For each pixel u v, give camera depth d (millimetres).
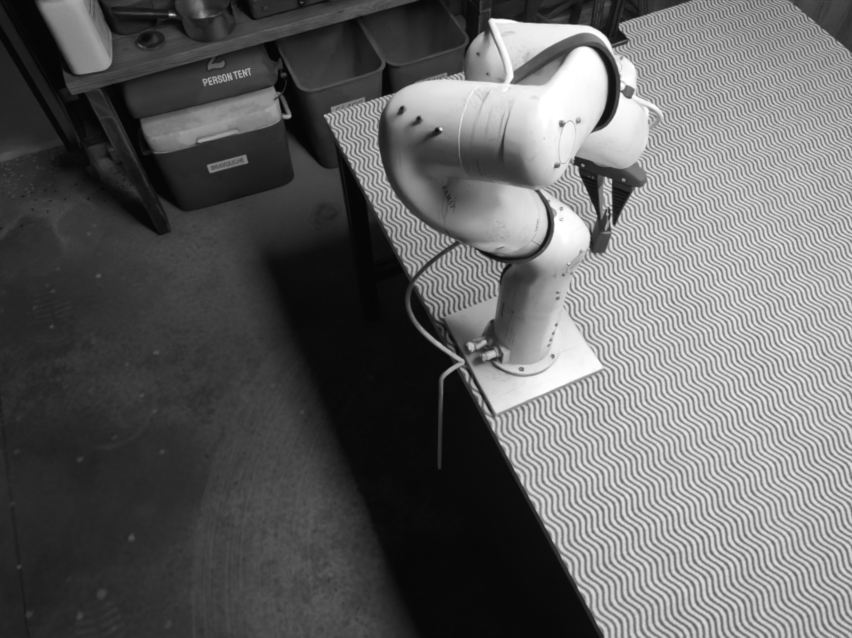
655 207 1285
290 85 2463
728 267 1211
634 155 877
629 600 929
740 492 1003
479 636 1585
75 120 2241
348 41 2284
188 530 1721
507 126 567
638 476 1018
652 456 1033
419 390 1912
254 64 1979
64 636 1598
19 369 1965
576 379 1089
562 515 989
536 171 575
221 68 1956
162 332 2022
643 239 1246
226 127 2027
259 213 2253
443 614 1611
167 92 1943
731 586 936
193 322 2038
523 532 1706
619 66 920
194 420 1875
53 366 1968
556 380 1088
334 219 2235
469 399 1896
